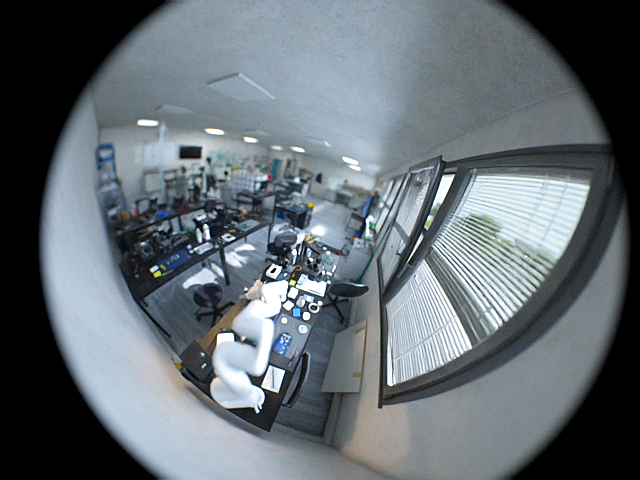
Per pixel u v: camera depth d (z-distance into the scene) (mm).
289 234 1928
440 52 194
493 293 309
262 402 437
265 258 2541
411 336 640
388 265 1448
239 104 1284
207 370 387
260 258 2488
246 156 7284
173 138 2766
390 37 219
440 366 350
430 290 688
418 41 189
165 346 620
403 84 518
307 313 1078
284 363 696
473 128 546
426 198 873
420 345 534
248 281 1943
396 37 209
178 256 961
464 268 502
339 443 443
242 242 2679
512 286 246
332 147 3647
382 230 2500
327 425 677
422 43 191
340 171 8672
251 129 3091
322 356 1369
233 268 2024
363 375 851
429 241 858
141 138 1546
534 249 189
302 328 965
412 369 481
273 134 3513
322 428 662
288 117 1780
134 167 1771
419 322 643
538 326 112
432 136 994
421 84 451
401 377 514
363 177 8516
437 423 191
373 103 878
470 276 444
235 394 257
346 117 1358
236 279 1874
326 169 8802
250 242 2782
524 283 200
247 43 275
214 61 349
